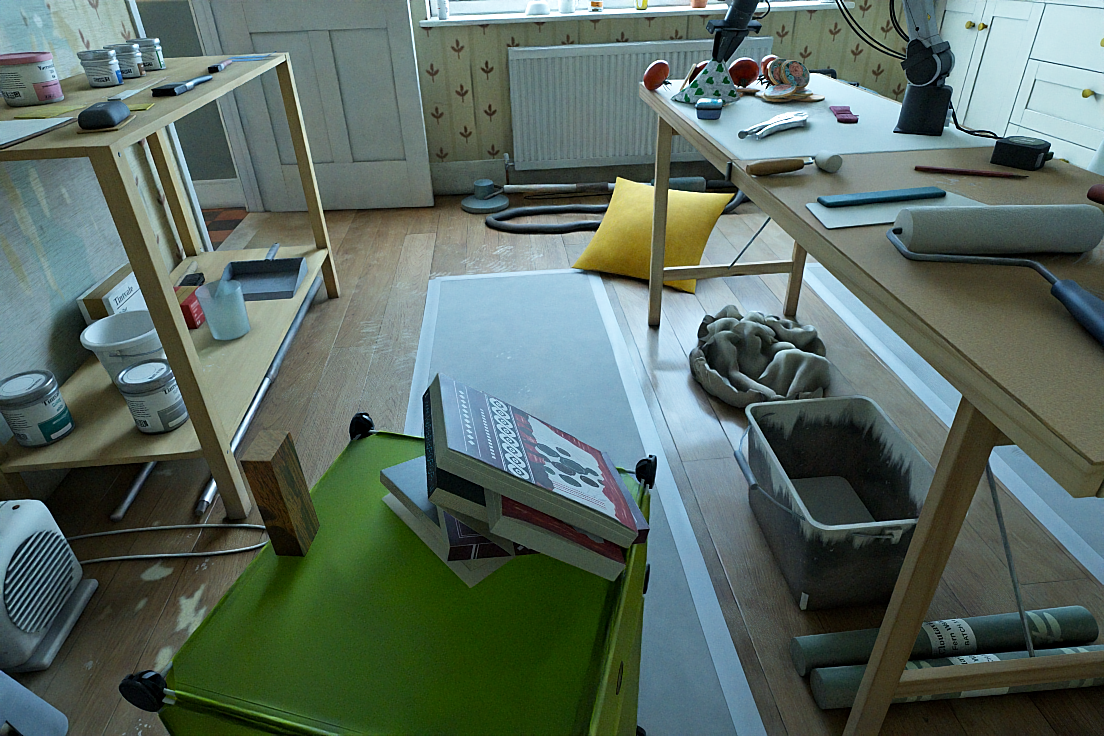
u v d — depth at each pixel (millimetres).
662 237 2103
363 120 3175
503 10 3304
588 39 3240
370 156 3264
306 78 3075
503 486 545
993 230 822
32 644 1210
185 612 1325
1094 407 577
